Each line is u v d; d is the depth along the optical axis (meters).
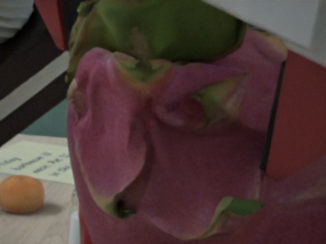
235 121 0.120
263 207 0.122
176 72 0.119
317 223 0.128
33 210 0.824
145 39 0.116
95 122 0.123
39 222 0.797
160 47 0.120
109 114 0.120
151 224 0.124
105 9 0.115
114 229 0.130
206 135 0.119
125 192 0.120
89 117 0.124
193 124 0.116
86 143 0.126
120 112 0.117
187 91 0.118
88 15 0.120
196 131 0.119
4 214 0.815
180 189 0.119
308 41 0.062
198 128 0.116
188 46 0.122
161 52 0.121
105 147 0.122
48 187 0.941
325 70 0.093
